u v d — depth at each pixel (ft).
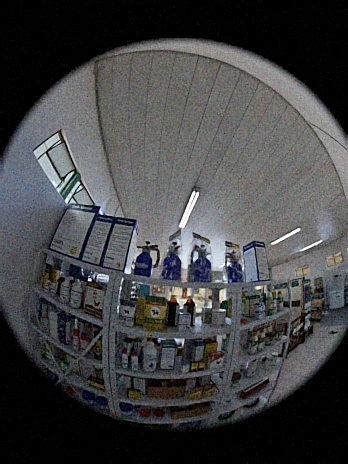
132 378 1.214
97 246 2.199
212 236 10.578
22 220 0.990
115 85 1.350
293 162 3.014
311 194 3.981
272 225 7.771
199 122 2.811
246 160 3.817
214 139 3.323
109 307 1.560
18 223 0.878
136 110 2.387
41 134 0.719
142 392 0.924
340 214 3.804
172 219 8.602
